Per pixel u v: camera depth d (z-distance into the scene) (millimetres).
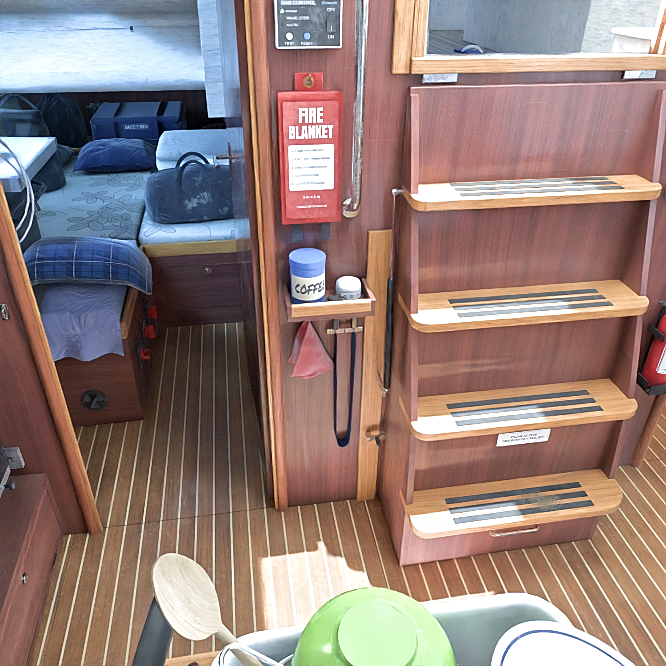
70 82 2289
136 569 1760
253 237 1485
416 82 1315
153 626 590
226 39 1482
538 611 583
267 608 1660
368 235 1481
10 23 2147
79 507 1809
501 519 1593
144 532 1872
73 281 2098
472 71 1303
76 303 2065
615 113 1406
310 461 1870
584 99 1375
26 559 1522
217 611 491
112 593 1693
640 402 1982
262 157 1332
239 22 1230
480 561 1798
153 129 3817
